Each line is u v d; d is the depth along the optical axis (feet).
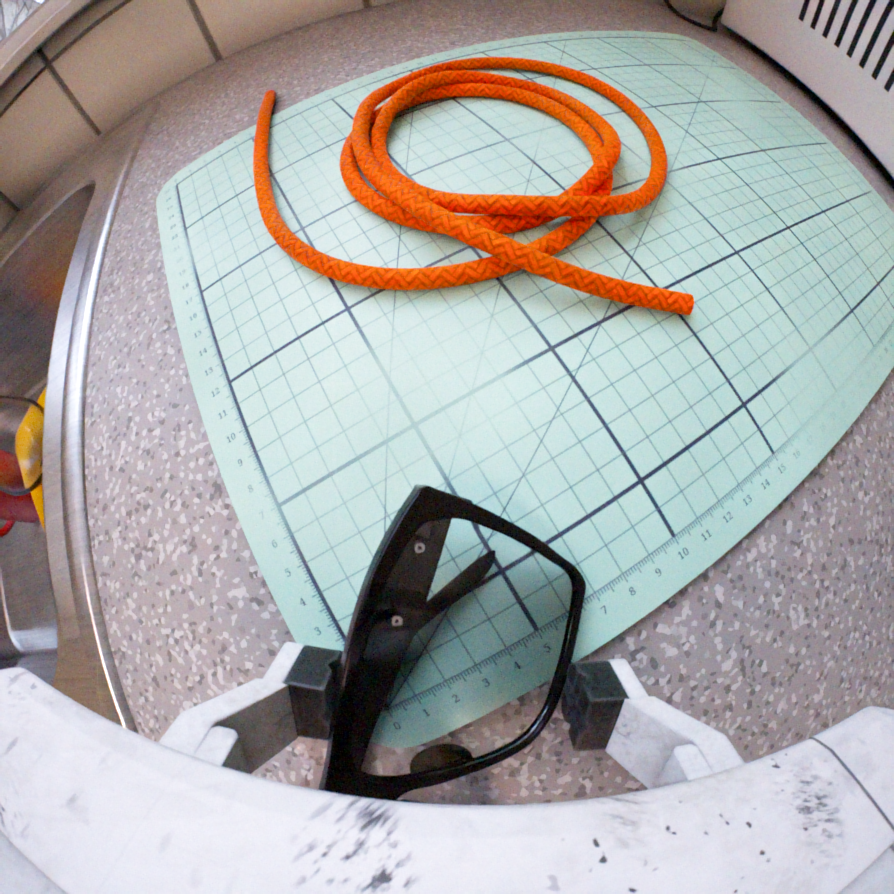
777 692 0.316
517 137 0.481
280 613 0.374
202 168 0.525
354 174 0.448
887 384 0.380
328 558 0.371
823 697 0.304
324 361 0.416
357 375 0.409
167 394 0.437
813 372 0.380
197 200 0.502
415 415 0.396
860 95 0.343
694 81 0.528
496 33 0.603
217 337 0.435
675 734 0.203
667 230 0.431
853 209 0.442
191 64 0.669
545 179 0.457
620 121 0.486
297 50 0.648
